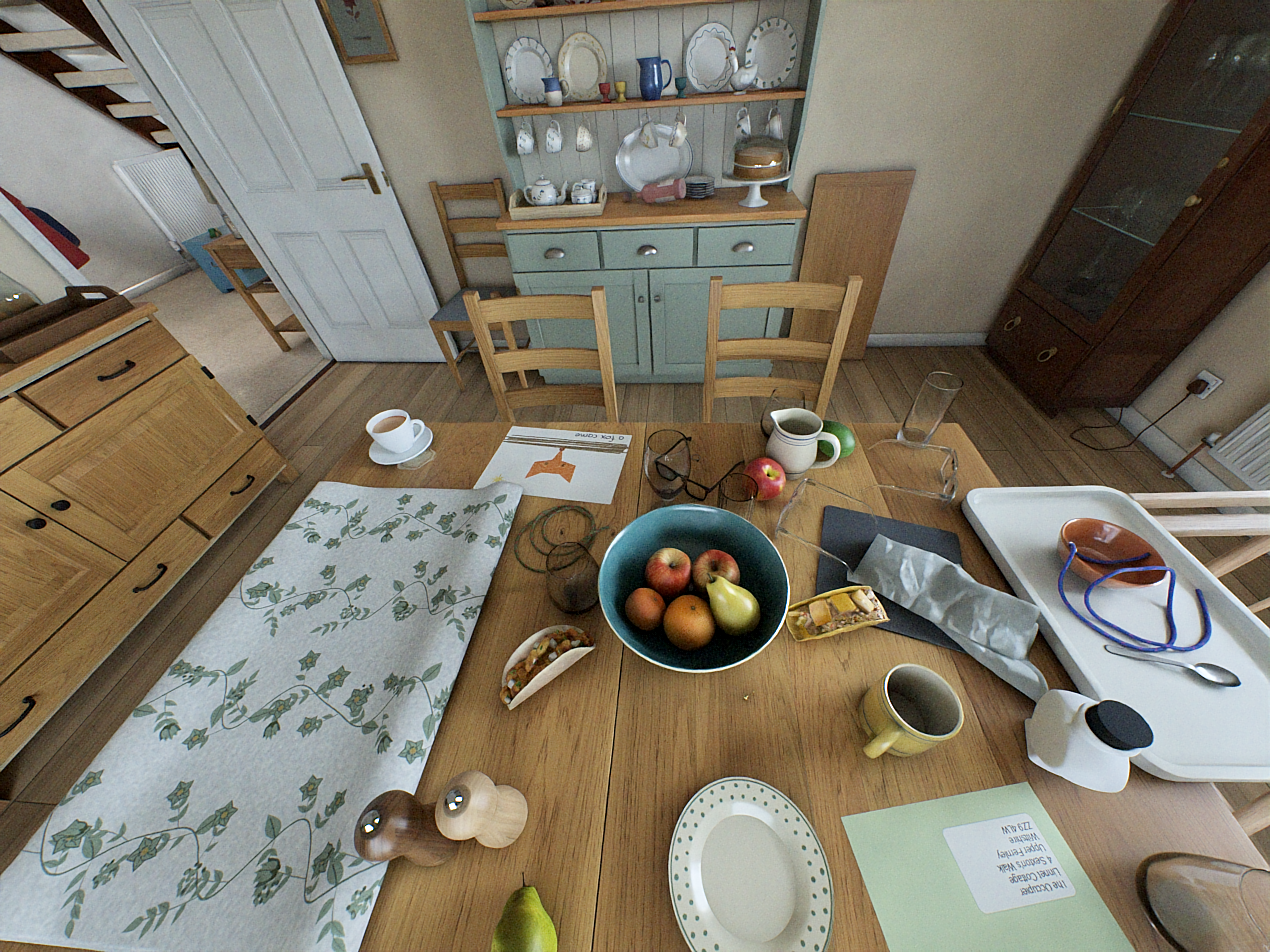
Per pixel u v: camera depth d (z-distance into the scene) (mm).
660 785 509
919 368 2403
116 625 1379
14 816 1153
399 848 381
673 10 1630
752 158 1638
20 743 1181
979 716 541
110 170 3677
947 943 408
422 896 452
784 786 502
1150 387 1890
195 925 439
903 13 1616
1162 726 511
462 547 736
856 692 568
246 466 1785
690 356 2240
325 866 450
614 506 818
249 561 1709
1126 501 727
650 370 2310
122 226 3761
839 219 2075
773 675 588
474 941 427
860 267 2196
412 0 1679
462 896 451
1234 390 1603
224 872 466
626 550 667
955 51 1679
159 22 1679
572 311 1129
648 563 641
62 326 1258
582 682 595
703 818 474
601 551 747
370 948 428
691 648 572
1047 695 506
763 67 1711
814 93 1795
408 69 1828
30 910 449
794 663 598
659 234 1818
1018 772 499
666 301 2034
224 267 2540
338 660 626
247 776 529
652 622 591
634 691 584
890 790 494
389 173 2114
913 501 788
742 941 414
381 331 2602
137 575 1431
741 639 596
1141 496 725
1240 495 715
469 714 574
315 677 610
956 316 2438
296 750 546
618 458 911
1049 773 497
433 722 547
